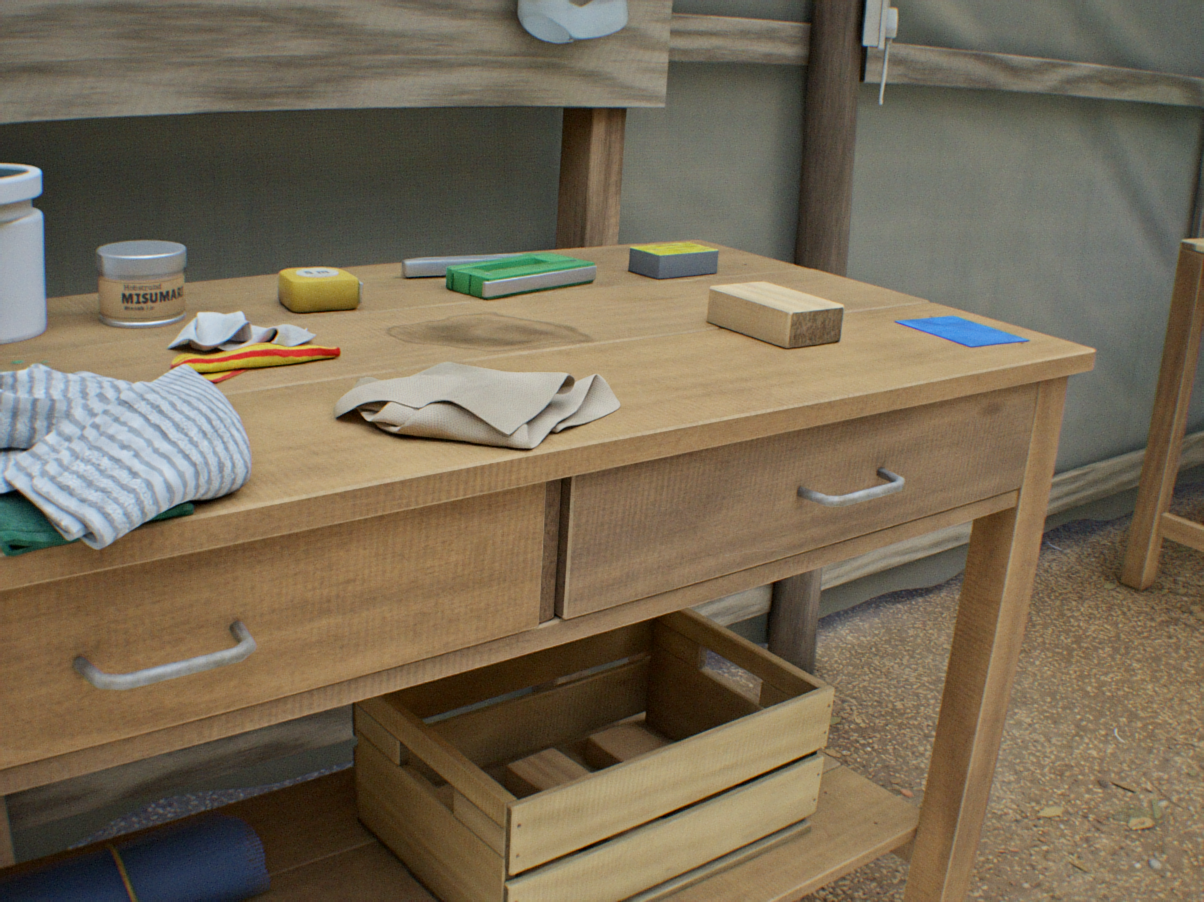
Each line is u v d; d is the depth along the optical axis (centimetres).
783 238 226.4
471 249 188.4
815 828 163.1
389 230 179.3
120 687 78.9
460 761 135.9
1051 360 138.0
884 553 265.2
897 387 122.4
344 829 156.6
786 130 219.3
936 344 139.4
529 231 193.6
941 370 129.0
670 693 178.1
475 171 184.9
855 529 126.7
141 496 77.0
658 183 205.9
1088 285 293.2
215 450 82.2
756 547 118.3
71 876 128.2
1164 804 209.5
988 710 154.2
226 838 138.0
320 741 191.8
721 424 109.0
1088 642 268.9
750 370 123.9
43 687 79.7
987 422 135.8
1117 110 282.8
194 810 194.3
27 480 76.0
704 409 110.8
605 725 184.5
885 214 241.4
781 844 159.5
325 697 94.7
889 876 190.2
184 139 157.5
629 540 108.1
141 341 120.5
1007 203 265.1
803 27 210.2
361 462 93.2
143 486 77.3
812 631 246.6
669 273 161.7
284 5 146.5
